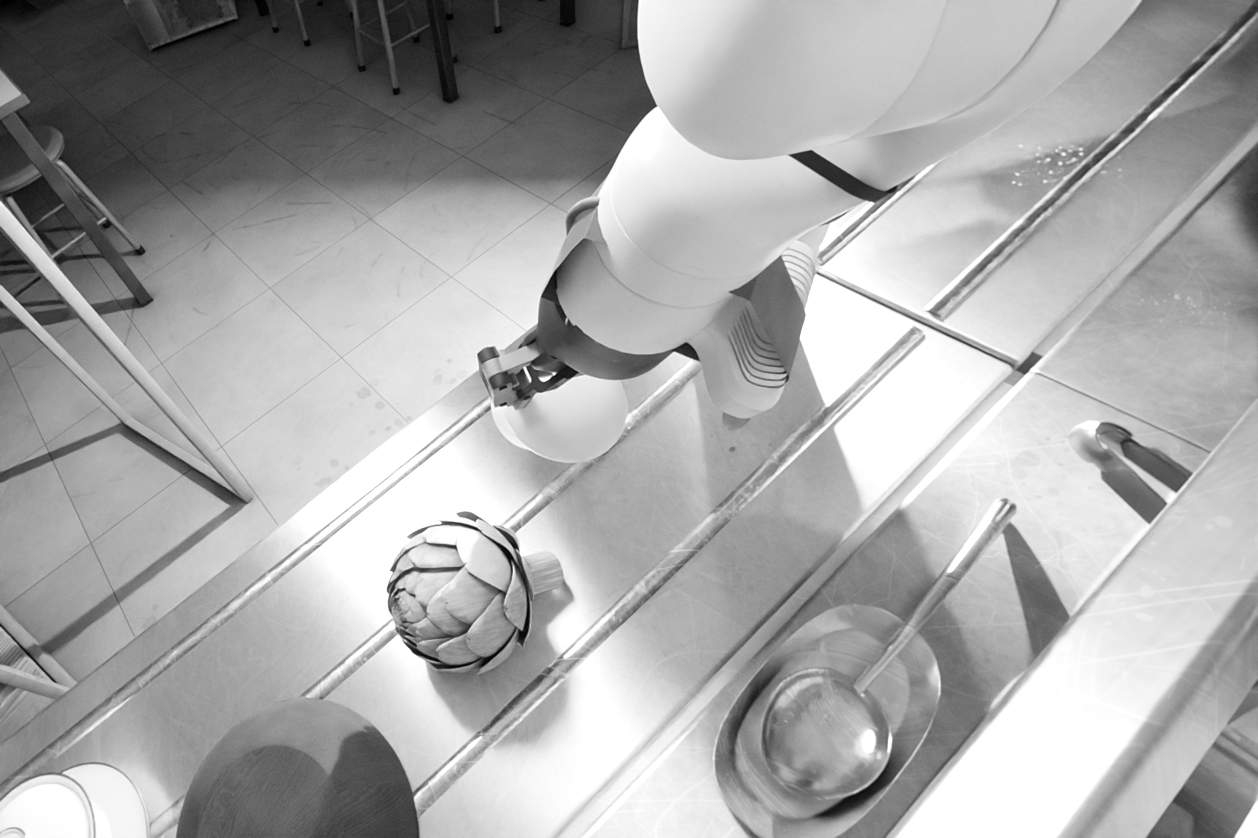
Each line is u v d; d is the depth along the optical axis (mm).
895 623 401
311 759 443
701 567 505
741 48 143
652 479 556
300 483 1624
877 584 425
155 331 2081
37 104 3324
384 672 516
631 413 595
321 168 2391
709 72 152
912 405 540
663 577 506
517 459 597
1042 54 145
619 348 308
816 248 518
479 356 385
